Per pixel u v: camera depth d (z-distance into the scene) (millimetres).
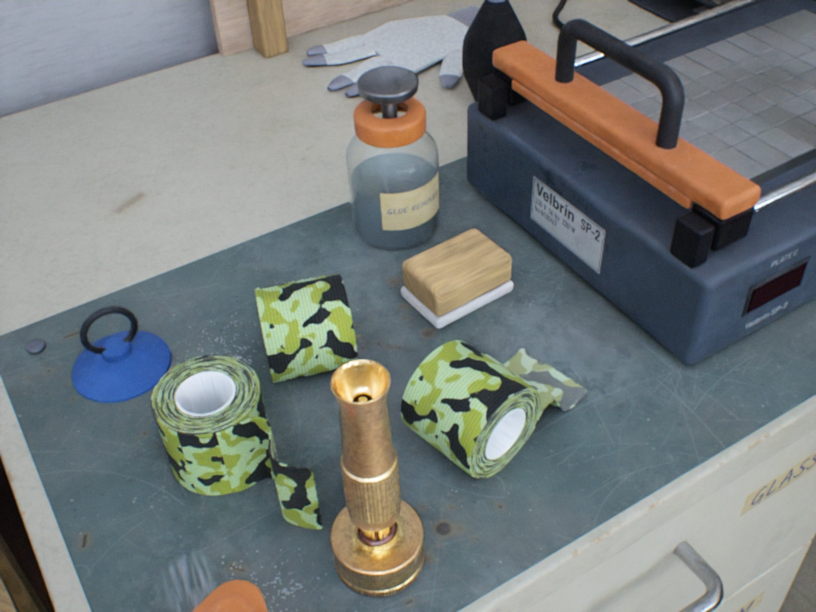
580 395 518
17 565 1087
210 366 477
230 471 466
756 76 619
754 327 538
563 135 591
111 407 526
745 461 500
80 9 804
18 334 574
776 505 592
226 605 428
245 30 839
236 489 476
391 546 426
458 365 465
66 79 833
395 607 427
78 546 458
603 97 545
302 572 443
